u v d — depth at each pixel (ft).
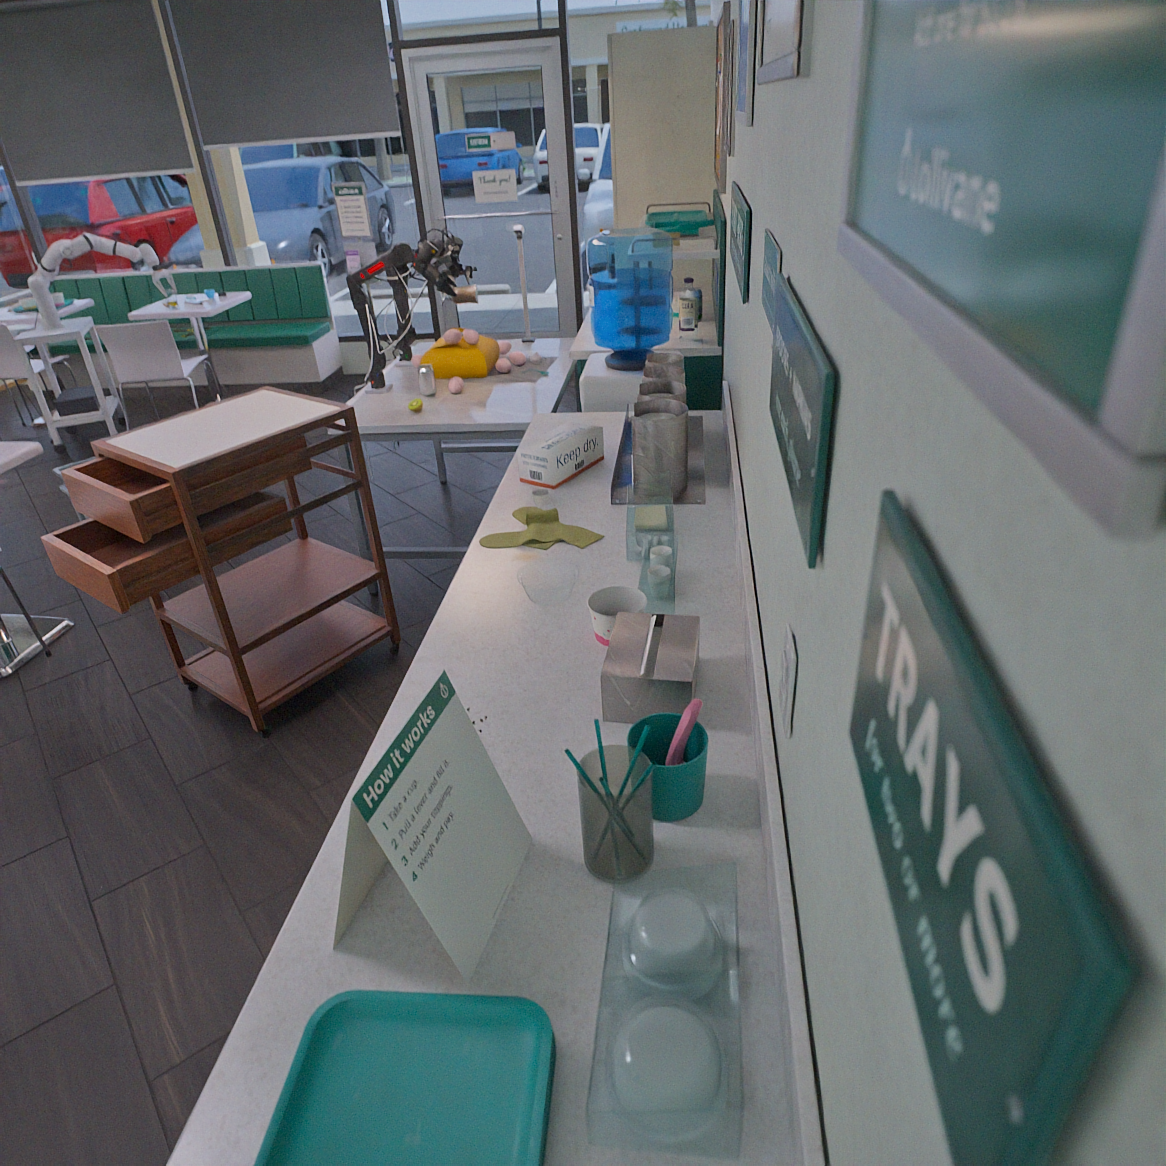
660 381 6.972
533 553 5.839
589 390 8.644
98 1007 6.191
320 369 19.685
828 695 2.299
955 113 1.125
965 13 1.082
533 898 3.295
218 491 7.589
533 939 3.131
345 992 2.819
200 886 7.146
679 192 12.318
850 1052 1.928
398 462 15.631
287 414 8.434
